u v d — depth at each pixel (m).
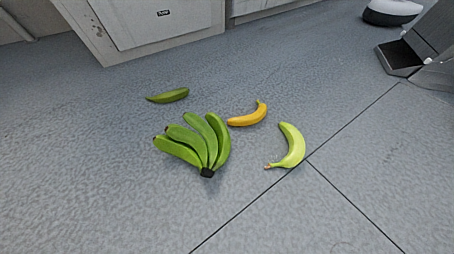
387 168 0.366
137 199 0.327
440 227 0.295
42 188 0.341
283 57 0.676
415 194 0.331
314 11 1.037
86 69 0.625
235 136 0.423
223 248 0.276
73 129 0.440
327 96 0.521
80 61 0.662
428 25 0.555
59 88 0.552
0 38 0.742
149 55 0.691
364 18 0.907
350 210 0.313
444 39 0.490
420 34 0.576
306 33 0.826
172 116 0.469
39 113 0.478
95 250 0.275
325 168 0.367
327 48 0.725
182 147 0.352
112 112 0.480
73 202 0.323
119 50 0.607
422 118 0.461
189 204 0.320
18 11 0.717
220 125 0.370
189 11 0.650
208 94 0.529
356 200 0.324
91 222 0.301
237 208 0.316
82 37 0.527
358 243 0.280
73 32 0.844
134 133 0.431
